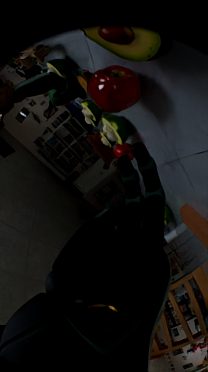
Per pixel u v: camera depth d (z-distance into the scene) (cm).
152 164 6.9
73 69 10.4
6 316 29.8
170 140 14.0
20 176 151.2
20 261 89.1
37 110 139.1
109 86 6.1
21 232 112.0
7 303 41.8
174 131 11.4
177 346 13.4
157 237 5.9
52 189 238.0
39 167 225.5
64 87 9.4
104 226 6.2
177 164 17.0
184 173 16.8
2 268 61.5
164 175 27.1
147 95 9.0
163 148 18.0
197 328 107.1
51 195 223.0
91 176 302.8
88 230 5.2
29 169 184.7
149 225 6.4
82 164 274.0
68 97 24.7
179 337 132.6
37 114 147.4
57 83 8.4
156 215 6.5
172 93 5.7
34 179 189.5
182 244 52.3
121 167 7.8
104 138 44.5
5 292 48.2
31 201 157.3
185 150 12.1
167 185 29.7
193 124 7.2
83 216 310.5
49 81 7.1
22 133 162.8
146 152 6.6
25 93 5.3
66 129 190.0
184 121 8.1
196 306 22.7
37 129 177.2
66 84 9.0
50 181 246.1
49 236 159.2
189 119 7.1
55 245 160.3
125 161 7.4
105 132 24.3
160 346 18.8
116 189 403.6
